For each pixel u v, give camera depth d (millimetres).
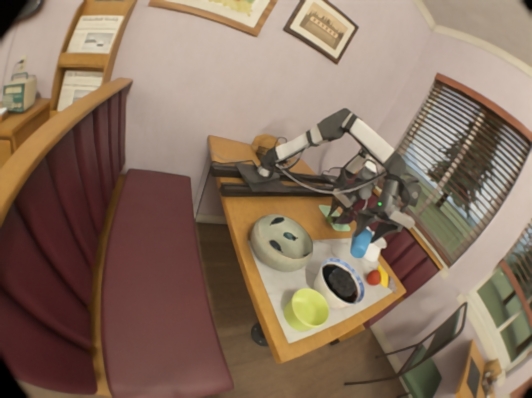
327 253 727
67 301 242
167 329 504
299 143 705
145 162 1058
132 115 845
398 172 496
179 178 1145
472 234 904
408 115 1332
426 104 1247
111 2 352
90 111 367
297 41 905
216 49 805
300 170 1296
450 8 529
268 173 836
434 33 952
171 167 1160
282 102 1155
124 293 510
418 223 1269
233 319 1052
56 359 100
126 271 574
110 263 556
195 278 716
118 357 330
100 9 343
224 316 1043
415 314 1090
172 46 703
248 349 929
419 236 1180
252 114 1142
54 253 235
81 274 360
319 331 443
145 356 388
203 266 1259
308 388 816
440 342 564
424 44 1074
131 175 954
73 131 325
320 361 1005
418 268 1101
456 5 443
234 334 974
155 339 453
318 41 923
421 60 1149
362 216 568
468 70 786
